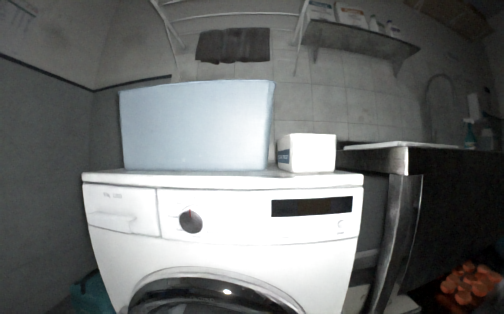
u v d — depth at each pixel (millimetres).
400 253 242
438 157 216
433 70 833
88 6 571
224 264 285
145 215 278
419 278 228
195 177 281
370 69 830
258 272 286
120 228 253
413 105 837
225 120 361
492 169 226
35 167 456
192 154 366
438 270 228
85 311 383
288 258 286
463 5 541
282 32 823
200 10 822
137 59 826
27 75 355
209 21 825
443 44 836
